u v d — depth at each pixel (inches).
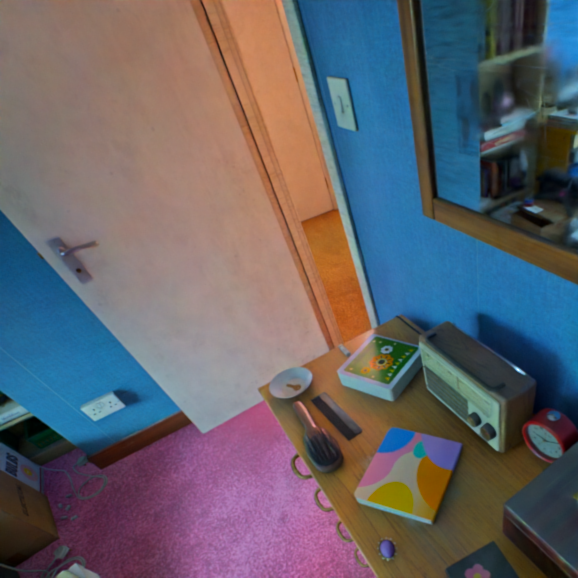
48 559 68.16
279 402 36.63
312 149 140.69
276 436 80.64
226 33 53.15
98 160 51.26
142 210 56.79
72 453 84.51
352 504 28.58
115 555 67.06
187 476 76.51
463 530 26.27
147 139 53.00
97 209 53.81
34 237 51.58
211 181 59.88
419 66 22.85
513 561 24.55
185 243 62.27
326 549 63.19
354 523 27.57
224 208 62.88
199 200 60.28
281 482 72.91
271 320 78.38
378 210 37.33
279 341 82.05
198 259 64.61
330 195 153.35
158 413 81.11
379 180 34.36
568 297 23.72
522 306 27.60
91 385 70.89
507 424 27.00
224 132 57.59
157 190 56.58
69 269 55.47
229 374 79.27
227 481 74.54
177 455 80.45
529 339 28.89
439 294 36.21
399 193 32.85
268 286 74.22
